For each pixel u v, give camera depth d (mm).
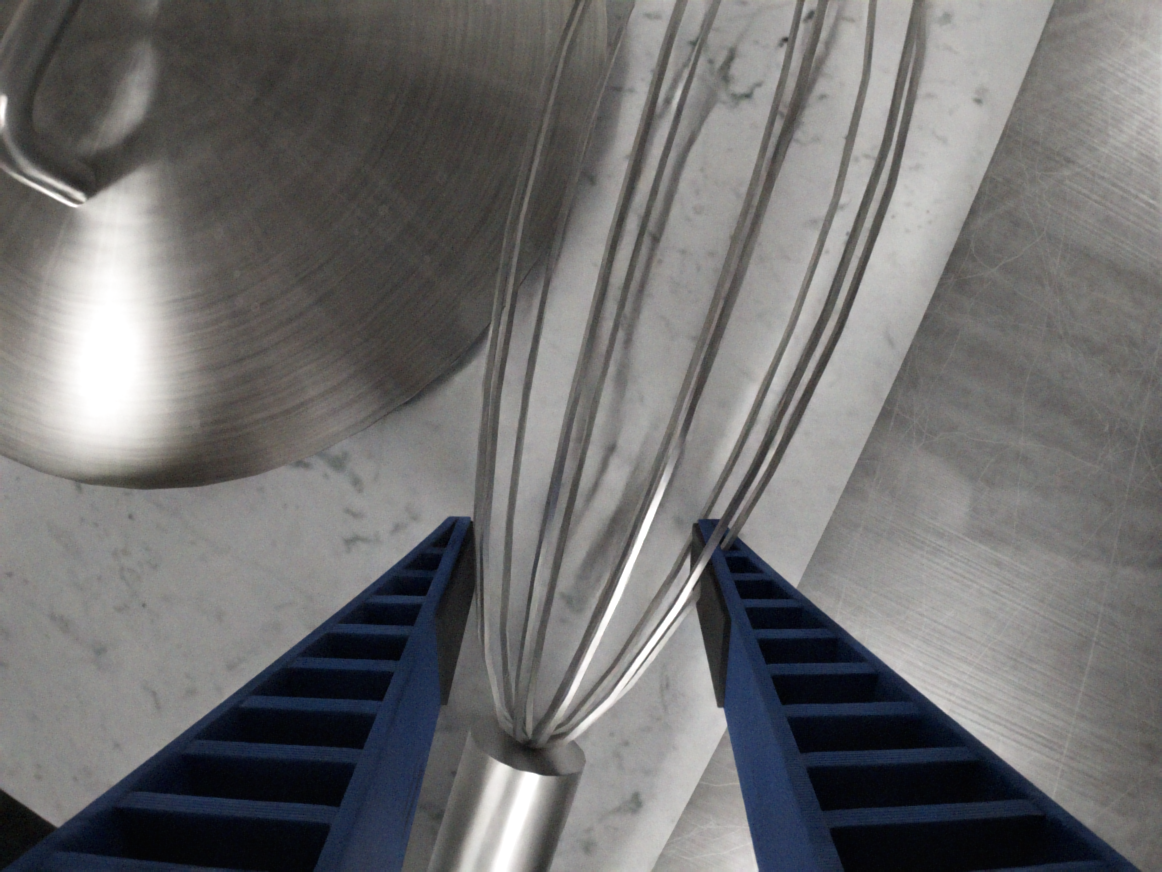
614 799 161
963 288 166
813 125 166
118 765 166
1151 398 163
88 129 158
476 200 159
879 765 81
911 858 74
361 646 108
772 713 90
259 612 166
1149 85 166
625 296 162
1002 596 162
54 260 158
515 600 164
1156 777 159
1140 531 161
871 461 165
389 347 160
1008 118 167
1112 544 162
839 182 148
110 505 169
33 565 169
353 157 156
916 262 164
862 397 163
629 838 160
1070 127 166
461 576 131
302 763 81
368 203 157
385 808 83
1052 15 168
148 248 157
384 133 156
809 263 150
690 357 165
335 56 157
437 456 166
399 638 107
